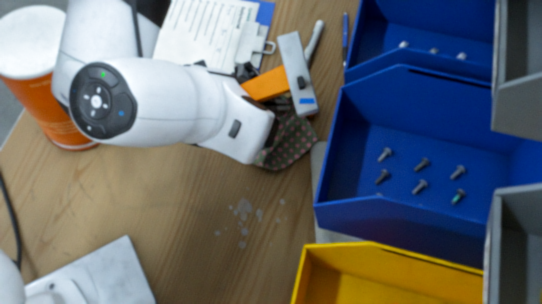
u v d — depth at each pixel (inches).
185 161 29.87
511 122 9.80
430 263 15.03
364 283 19.07
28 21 24.63
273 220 28.20
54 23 24.58
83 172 29.36
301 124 30.68
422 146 22.01
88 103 15.84
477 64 18.39
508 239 8.97
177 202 28.59
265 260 27.08
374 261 16.52
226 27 34.81
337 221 18.90
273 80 20.18
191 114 17.68
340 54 34.10
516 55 11.03
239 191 29.01
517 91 8.92
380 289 18.96
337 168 21.45
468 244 17.27
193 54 33.59
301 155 30.11
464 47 24.78
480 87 18.17
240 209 28.47
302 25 35.28
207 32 34.55
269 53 33.73
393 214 16.68
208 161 29.91
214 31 34.61
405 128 22.10
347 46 34.05
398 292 18.92
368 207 16.73
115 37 17.73
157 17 18.54
